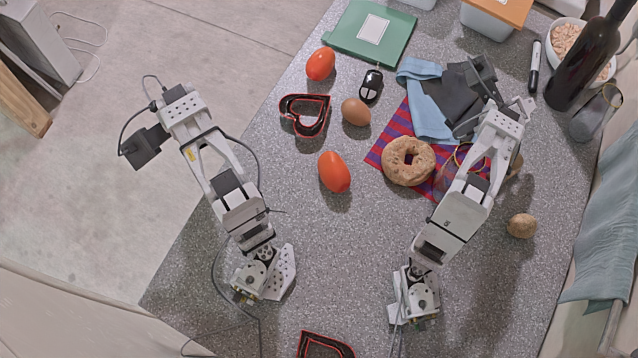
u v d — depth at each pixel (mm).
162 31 2046
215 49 1994
